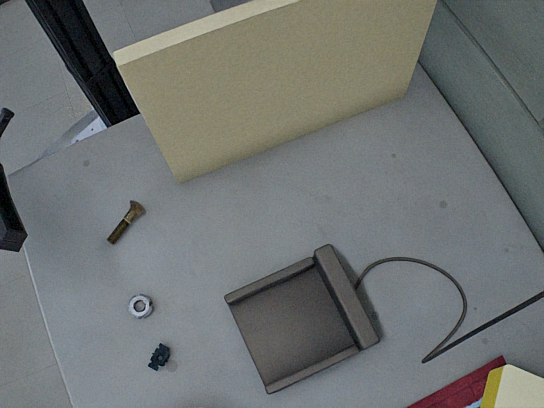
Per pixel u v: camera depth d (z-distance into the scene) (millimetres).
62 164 607
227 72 431
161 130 471
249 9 381
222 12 382
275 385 469
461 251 534
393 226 550
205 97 452
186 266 549
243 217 565
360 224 553
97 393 503
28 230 577
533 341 491
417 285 524
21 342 1420
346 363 500
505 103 494
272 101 502
